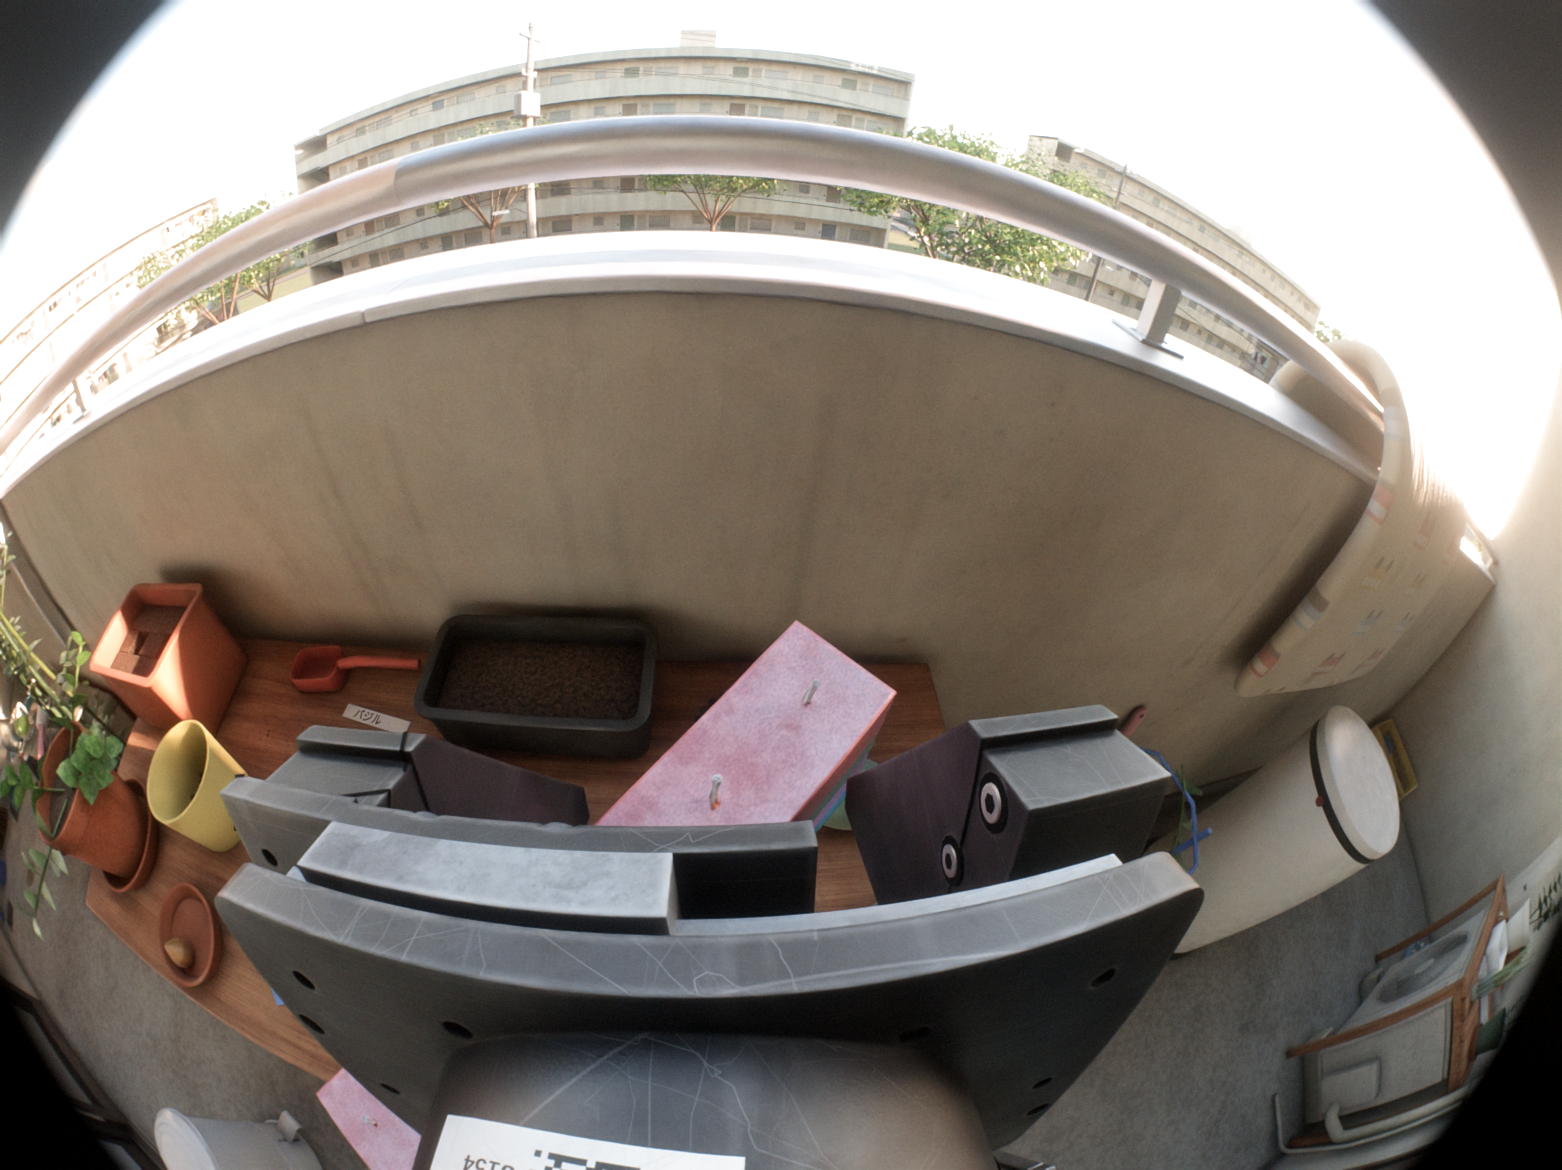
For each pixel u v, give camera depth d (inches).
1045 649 22.46
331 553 15.81
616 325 11.51
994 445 14.54
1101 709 2.83
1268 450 13.96
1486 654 25.90
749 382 12.96
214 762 11.25
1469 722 28.76
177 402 9.53
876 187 11.05
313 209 8.48
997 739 2.65
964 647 21.89
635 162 10.07
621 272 10.36
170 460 10.99
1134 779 2.23
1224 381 13.54
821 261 12.50
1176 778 18.07
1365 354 11.86
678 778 5.66
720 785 5.62
